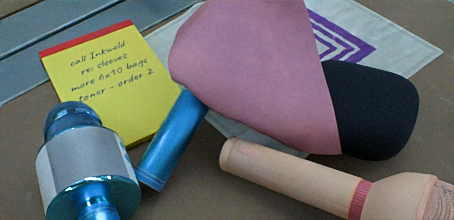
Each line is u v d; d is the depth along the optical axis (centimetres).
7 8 71.0
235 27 46.9
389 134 45.2
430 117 54.3
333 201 42.6
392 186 39.9
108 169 41.4
